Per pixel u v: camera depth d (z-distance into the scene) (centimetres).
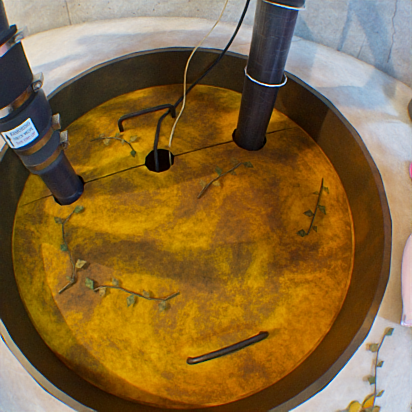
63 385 23.3
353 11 42.7
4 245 36.5
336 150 46.6
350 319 30.4
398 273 28.9
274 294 37.6
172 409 28.5
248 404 26.4
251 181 46.5
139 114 48.8
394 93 50.3
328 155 49.6
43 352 28.5
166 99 55.8
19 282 36.2
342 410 20.2
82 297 36.3
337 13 45.7
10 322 26.5
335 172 48.6
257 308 36.6
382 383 21.2
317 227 42.7
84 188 45.1
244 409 24.8
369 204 38.1
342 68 51.7
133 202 44.0
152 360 32.6
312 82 46.8
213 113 54.0
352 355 24.2
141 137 50.5
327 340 32.1
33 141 28.5
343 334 28.9
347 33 50.2
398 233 31.8
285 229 42.5
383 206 34.0
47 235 40.6
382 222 33.2
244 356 33.2
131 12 59.6
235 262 39.9
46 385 21.2
